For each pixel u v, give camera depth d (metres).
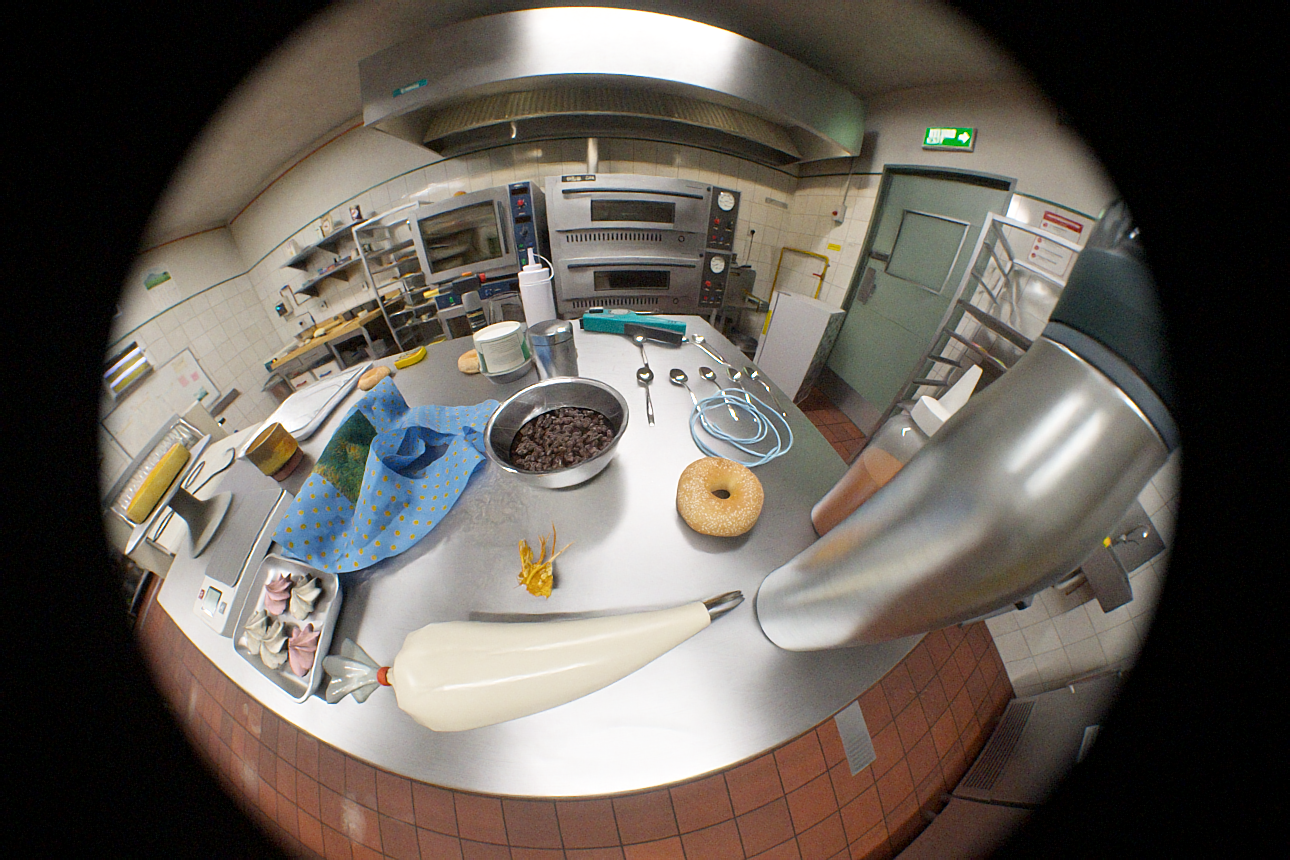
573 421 0.265
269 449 0.164
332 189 0.650
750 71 0.439
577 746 0.093
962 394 0.082
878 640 0.068
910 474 0.063
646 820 0.316
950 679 0.426
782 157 1.263
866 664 0.114
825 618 0.090
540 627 0.125
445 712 0.071
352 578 0.139
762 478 0.250
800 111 0.579
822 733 0.472
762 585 0.165
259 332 0.878
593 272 1.346
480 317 0.444
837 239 1.384
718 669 0.131
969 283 0.612
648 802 0.367
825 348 1.541
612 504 0.226
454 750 0.074
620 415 0.239
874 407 1.541
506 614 0.151
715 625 0.153
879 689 0.531
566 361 0.337
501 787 0.064
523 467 0.219
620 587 0.173
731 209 1.174
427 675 0.079
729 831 0.262
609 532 0.206
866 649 0.123
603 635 0.125
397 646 0.114
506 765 0.076
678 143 1.246
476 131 0.872
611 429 0.257
